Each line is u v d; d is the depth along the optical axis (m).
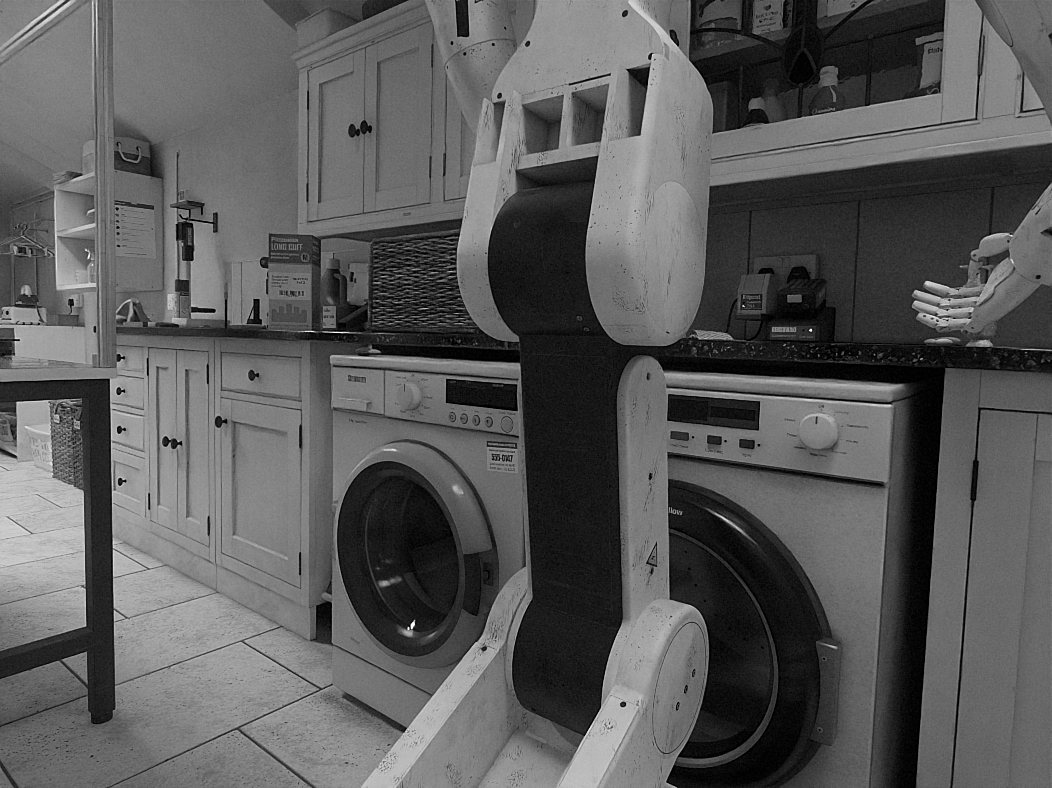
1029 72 0.473
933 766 0.935
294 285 2.026
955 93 1.104
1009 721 0.878
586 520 0.643
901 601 1.009
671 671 0.634
